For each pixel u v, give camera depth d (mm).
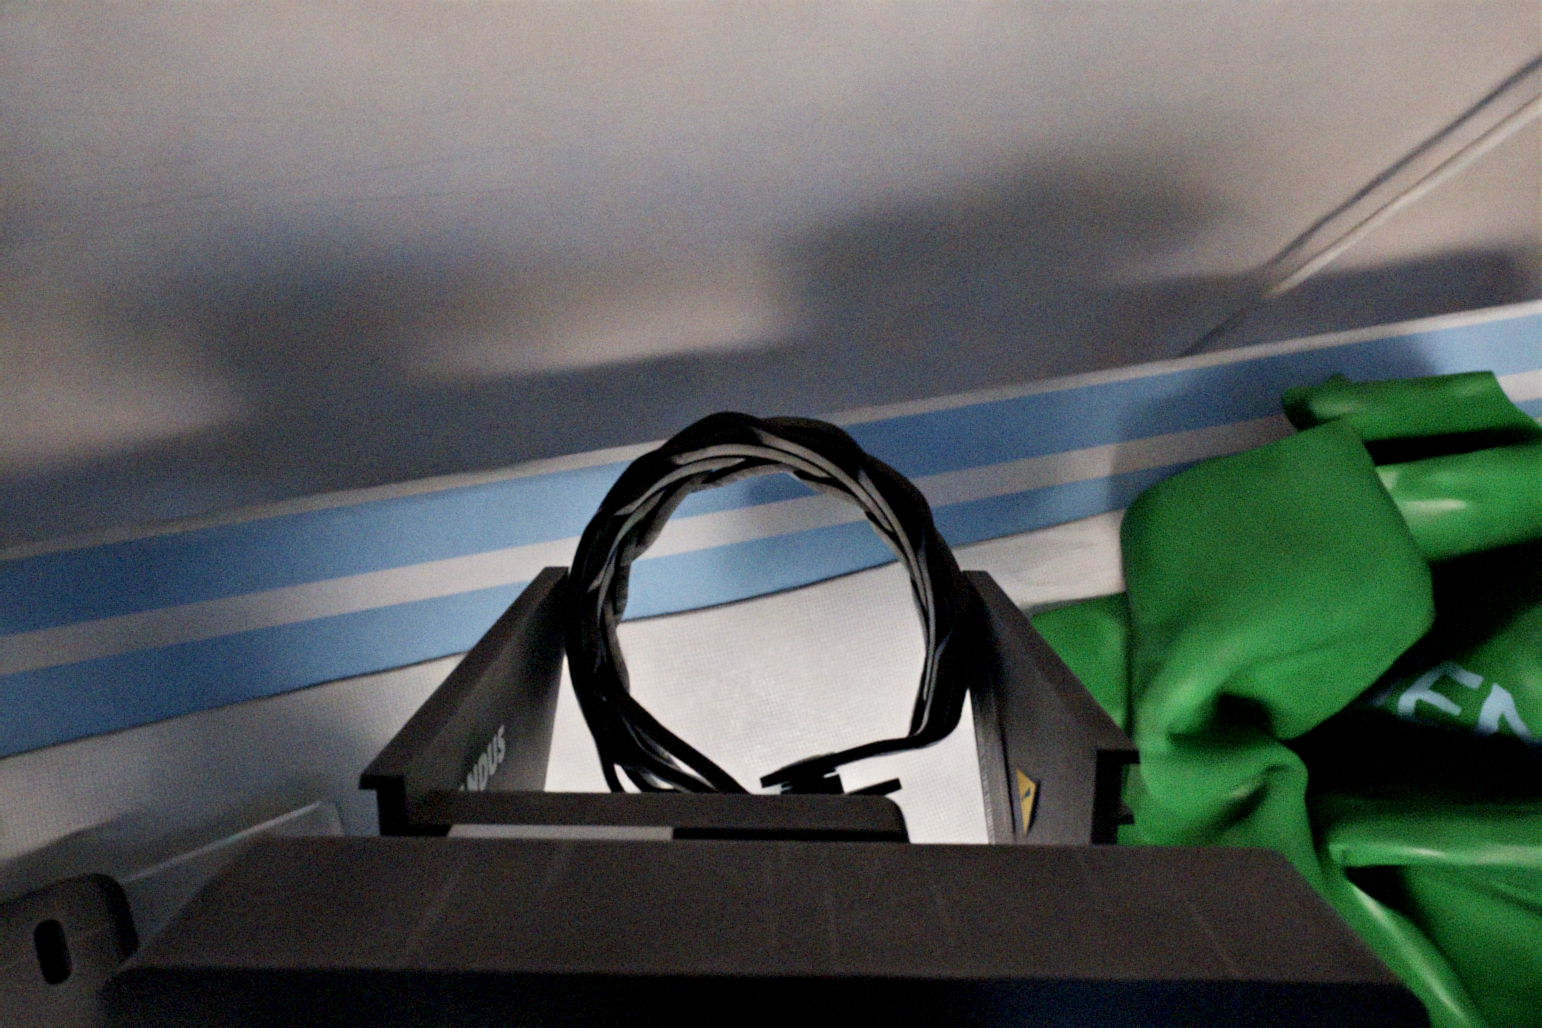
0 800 259
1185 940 73
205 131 232
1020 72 279
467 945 72
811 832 95
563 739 283
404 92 233
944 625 163
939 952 72
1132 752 102
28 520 482
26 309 293
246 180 254
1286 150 365
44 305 292
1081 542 322
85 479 443
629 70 242
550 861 83
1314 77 316
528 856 84
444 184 274
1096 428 335
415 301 339
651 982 69
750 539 307
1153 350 608
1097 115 311
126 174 241
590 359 427
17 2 186
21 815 258
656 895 79
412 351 380
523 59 230
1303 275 427
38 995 230
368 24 210
